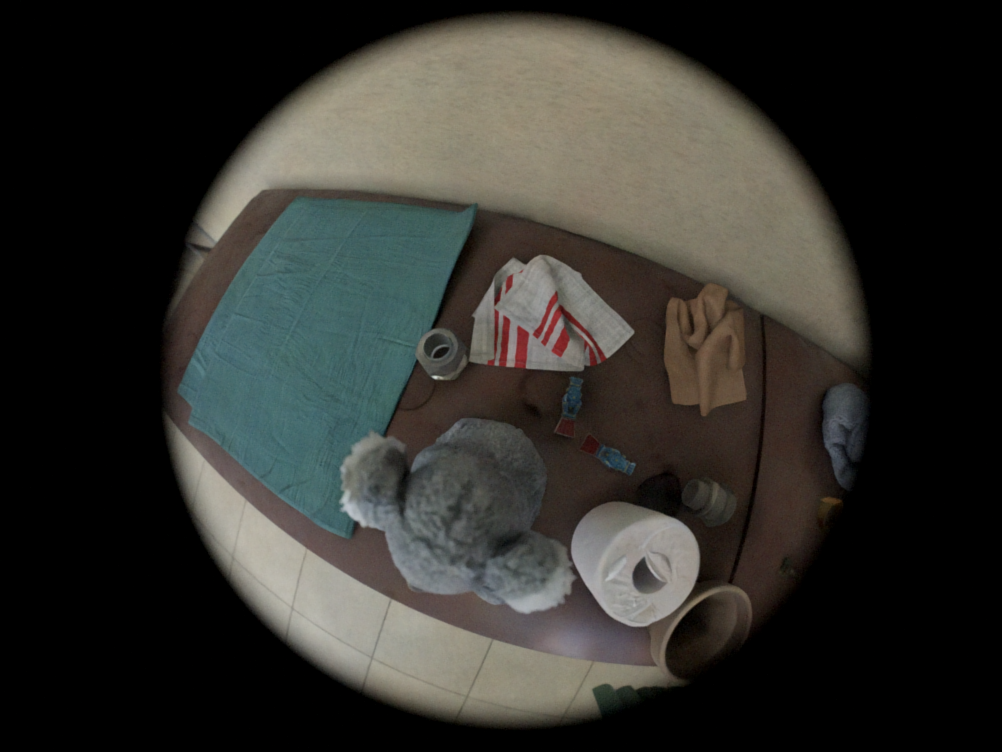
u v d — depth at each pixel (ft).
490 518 0.467
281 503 0.939
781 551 0.874
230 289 1.263
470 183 1.435
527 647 0.855
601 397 1.113
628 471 0.997
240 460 0.958
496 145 1.153
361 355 1.136
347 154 1.365
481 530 0.442
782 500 0.965
